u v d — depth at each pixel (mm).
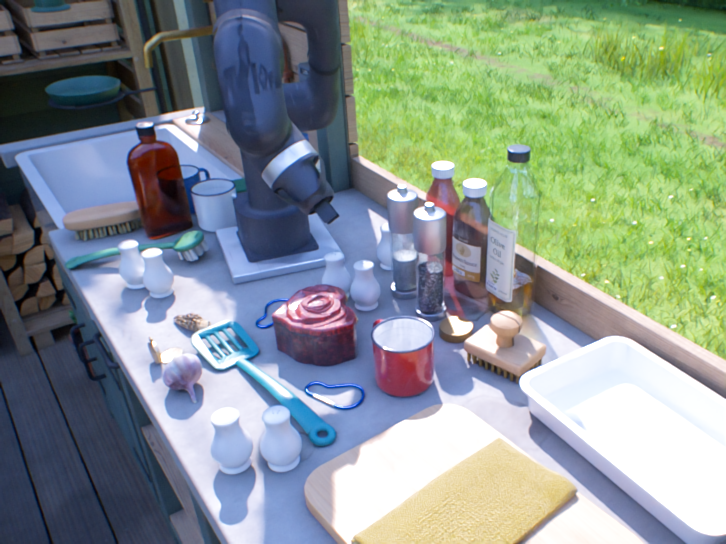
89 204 1927
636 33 8350
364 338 1077
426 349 926
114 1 2403
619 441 879
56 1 1860
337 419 923
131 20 2288
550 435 894
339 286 1144
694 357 918
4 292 2442
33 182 1633
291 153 901
